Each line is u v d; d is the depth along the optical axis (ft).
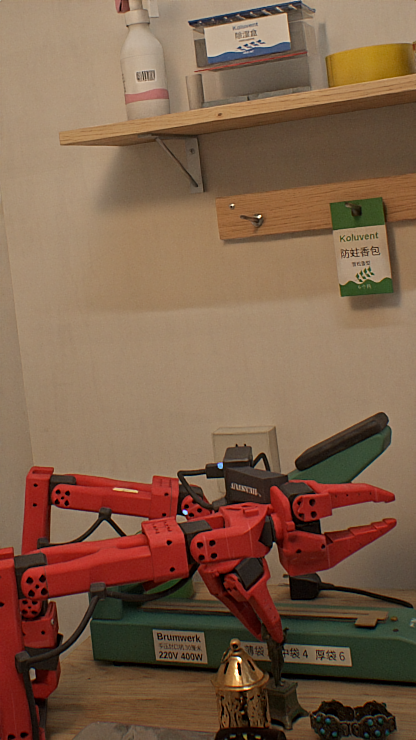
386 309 4.794
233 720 3.525
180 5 5.143
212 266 5.125
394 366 4.789
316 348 4.932
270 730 3.099
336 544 2.902
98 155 5.352
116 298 5.340
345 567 4.915
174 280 5.209
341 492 2.907
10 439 5.402
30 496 3.690
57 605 5.545
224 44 4.594
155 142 5.223
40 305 5.520
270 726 3.576
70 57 5.396
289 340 4.983
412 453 4.771
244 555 2.815
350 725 3.530
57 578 2.742
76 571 2.748
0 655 2.717
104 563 2.771
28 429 5.566
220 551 2.806
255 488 3.001
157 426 5.275
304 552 2.850
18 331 5.580
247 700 3.518
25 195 5.532
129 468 5.346
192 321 5.178
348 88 4.167
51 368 5.507
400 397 4.784
